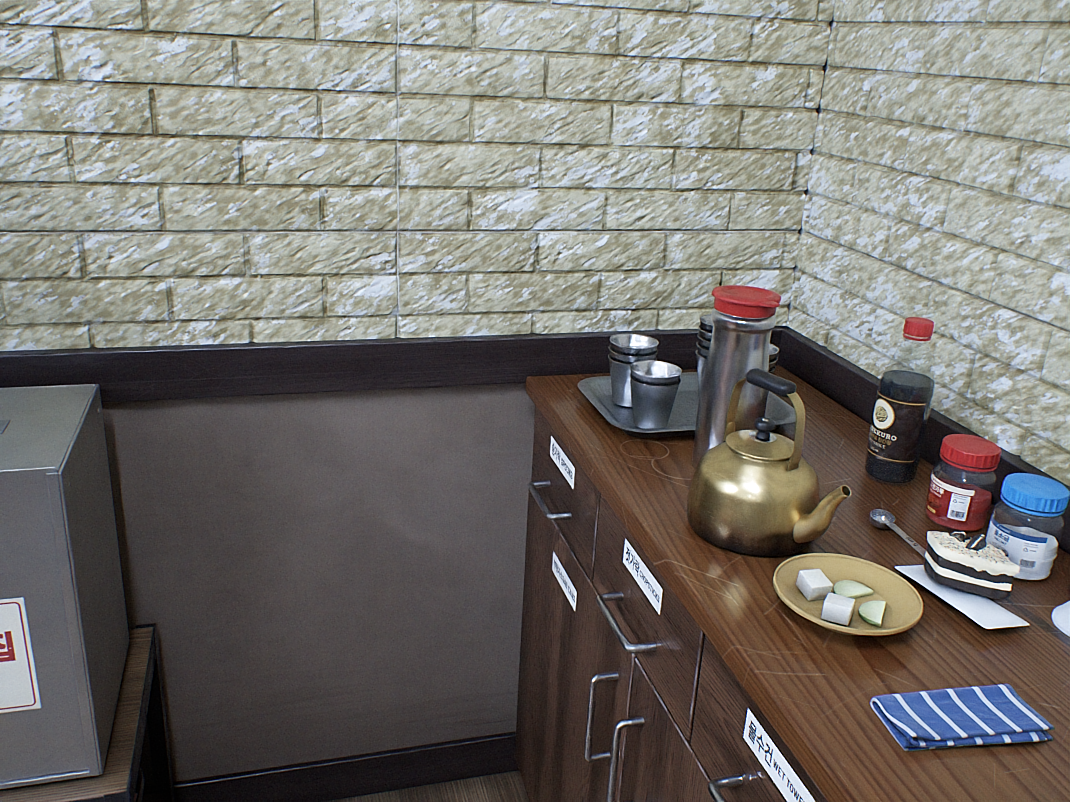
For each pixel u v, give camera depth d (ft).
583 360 5.270
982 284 4.076
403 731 5.915
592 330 5.294
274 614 5.381
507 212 4.924
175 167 4.417
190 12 4.210
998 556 3.234
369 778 5.923
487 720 6.064
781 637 2.974
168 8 4.182
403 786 6.018
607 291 5.233
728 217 5.302
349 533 5.329
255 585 5.285
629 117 4.921
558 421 4.596
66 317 4.520
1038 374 3.825
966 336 4.183
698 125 5.038
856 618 3.043
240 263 4.652
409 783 6.023
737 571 3.335
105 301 4.543
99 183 4.377
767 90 5.073
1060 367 3.693
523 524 5.618
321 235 4.718
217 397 4.853
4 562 3.631
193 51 4.267
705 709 3.227
